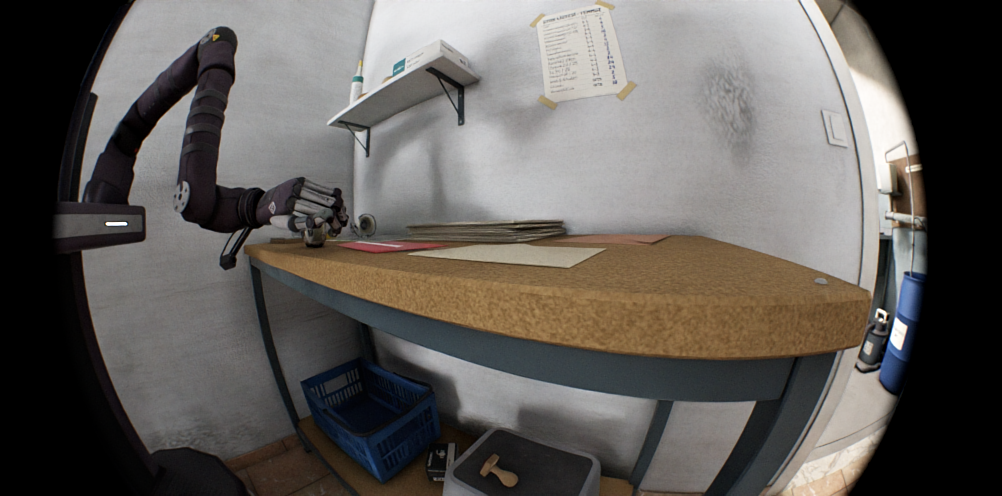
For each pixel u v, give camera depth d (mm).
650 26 428
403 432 763
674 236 430
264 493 405
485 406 783
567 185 597
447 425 828
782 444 54
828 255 252
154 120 197
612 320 105
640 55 460
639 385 113
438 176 799
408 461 620
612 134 528
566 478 388
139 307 282
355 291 211
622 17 459
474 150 723
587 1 494
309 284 313
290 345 798
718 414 409
